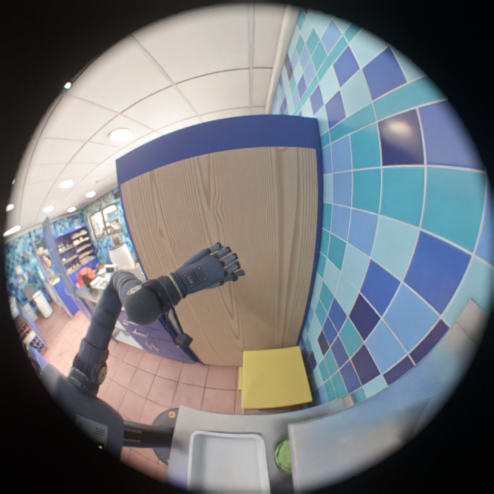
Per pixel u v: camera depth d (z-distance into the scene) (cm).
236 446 14.0
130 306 15.5
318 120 34.5
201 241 54.5
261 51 28.1
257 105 96.9
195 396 75.6
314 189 46.1
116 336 108.8
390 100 7.4
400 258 17.1
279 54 26.7
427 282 10.6
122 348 105.4
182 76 40.8
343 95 17.6
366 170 22.6
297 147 39.9
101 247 336.3
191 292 25.3
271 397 44.5
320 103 28.5
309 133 37.2
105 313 24.7
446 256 7.1
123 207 46.9
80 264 267.4
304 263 58.7
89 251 320.7
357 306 30.8
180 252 56.4
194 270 25.3
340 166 32.4
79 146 46.6
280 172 44.0
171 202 47.6
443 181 5.7
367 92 10.7
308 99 33.9
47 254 84.3
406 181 12.9
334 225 42.8
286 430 18.3
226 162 42.5
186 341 21.0
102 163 109.7
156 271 60.8
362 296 29.1
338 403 22.4
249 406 40.7
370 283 26.2
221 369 104.7
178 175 43.5
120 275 27.5
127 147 109.6
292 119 35.2
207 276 26.2
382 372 15.3
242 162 42.6
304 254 57.0
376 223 23.4
